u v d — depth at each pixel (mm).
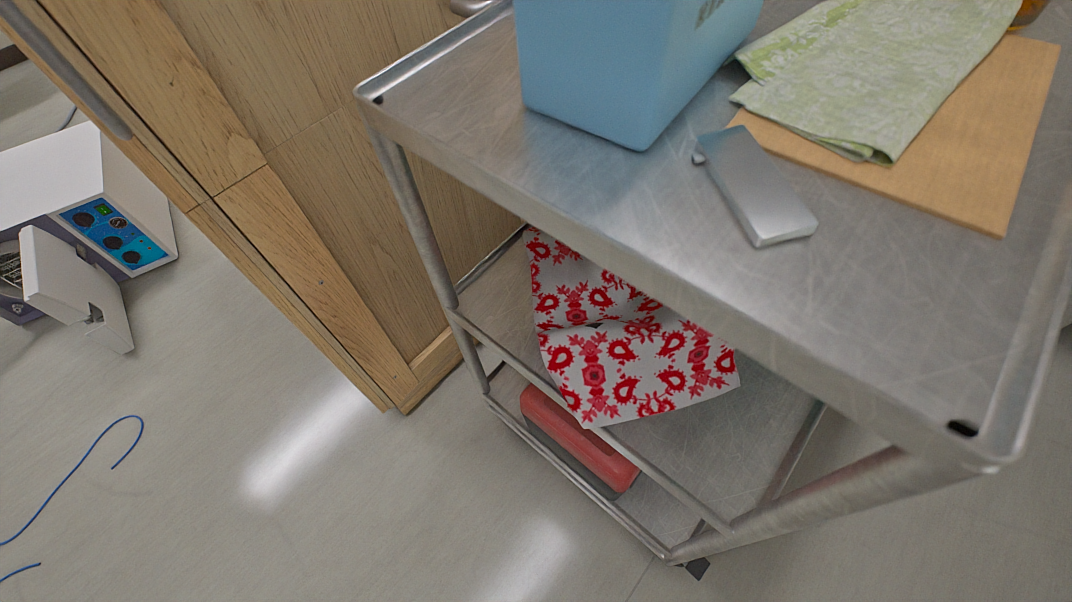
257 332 1282
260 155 506
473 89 378
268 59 478
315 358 1222
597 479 703
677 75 291
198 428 1134
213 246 1483
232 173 493
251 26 451
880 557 884
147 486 1062
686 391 546
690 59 297
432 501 1001
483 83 382
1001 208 266
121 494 1056
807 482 968
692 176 303
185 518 1016
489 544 946
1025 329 225
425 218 492
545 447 823
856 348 227
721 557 904
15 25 295
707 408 535
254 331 1285
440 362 1076
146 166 431
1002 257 251
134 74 388
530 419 737
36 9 329
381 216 717
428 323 982
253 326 1295
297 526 991
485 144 337
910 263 253
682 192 296
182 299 1368
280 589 926
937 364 220
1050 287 234
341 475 1046
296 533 983
